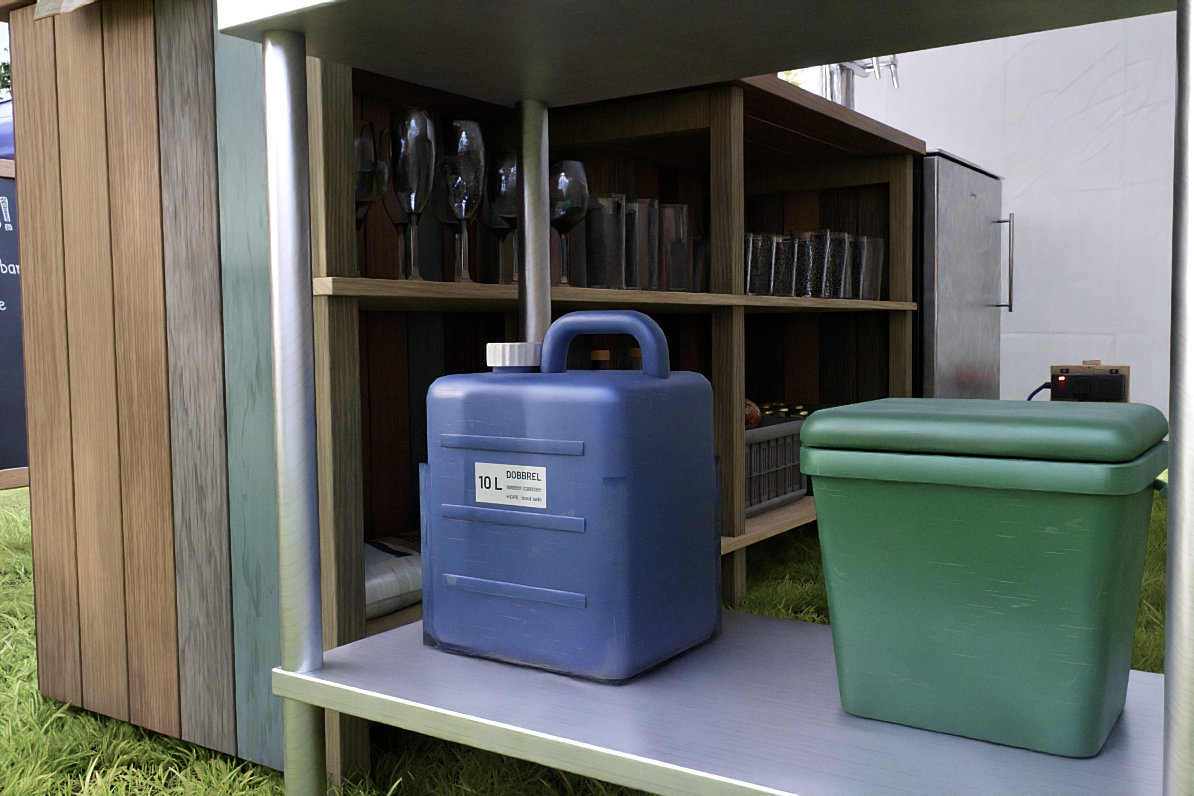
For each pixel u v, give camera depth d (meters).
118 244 1.285
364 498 1.919
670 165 2.773
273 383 0.976
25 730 1.360
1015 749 0.783
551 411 0.945
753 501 2.106
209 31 1.172
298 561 0.978
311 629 0.986
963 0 0.890
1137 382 3.286
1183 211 0.573
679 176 2.808
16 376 2.542
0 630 1.863
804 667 0.978
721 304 1.823
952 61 3.547
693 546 1.019
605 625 0.930
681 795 0.759
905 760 0.765
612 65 1.092
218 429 1.202
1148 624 1.758
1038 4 0.905
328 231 1.125
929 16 0.935
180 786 1.208
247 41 1.139
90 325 1.327
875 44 1.025
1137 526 0.795
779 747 0.792
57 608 1.404
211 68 1.174
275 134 0.955
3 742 1.336
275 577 1.163
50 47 1.340
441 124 2.062
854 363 2.769
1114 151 3.298
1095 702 0.755
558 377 0.963
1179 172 0.575
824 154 2.630
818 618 1.865
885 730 0.823
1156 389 3.260
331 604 1.149
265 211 1.138
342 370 1.145
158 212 1.239
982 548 0.774
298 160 0.962
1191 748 0.582
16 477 2.485
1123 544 0.746
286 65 0.952
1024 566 0.760
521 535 0.971
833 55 1.064
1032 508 0.751
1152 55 3.228
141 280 1.264
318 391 1.141
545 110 1.258
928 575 0.799
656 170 2.713
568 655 0.950
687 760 0.770
